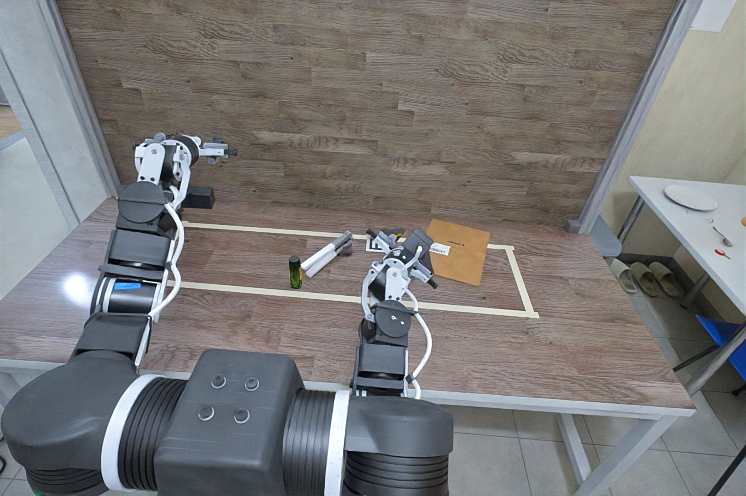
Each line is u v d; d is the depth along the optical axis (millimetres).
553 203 1460
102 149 1365
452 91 1234
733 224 1635
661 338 2112
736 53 1832
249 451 326
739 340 1338
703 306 2268
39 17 1117
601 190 1376
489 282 1254
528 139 1318
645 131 2069
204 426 339
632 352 1077
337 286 1196
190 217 1411
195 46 1184
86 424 355
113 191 1453
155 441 356
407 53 1174
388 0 1095
